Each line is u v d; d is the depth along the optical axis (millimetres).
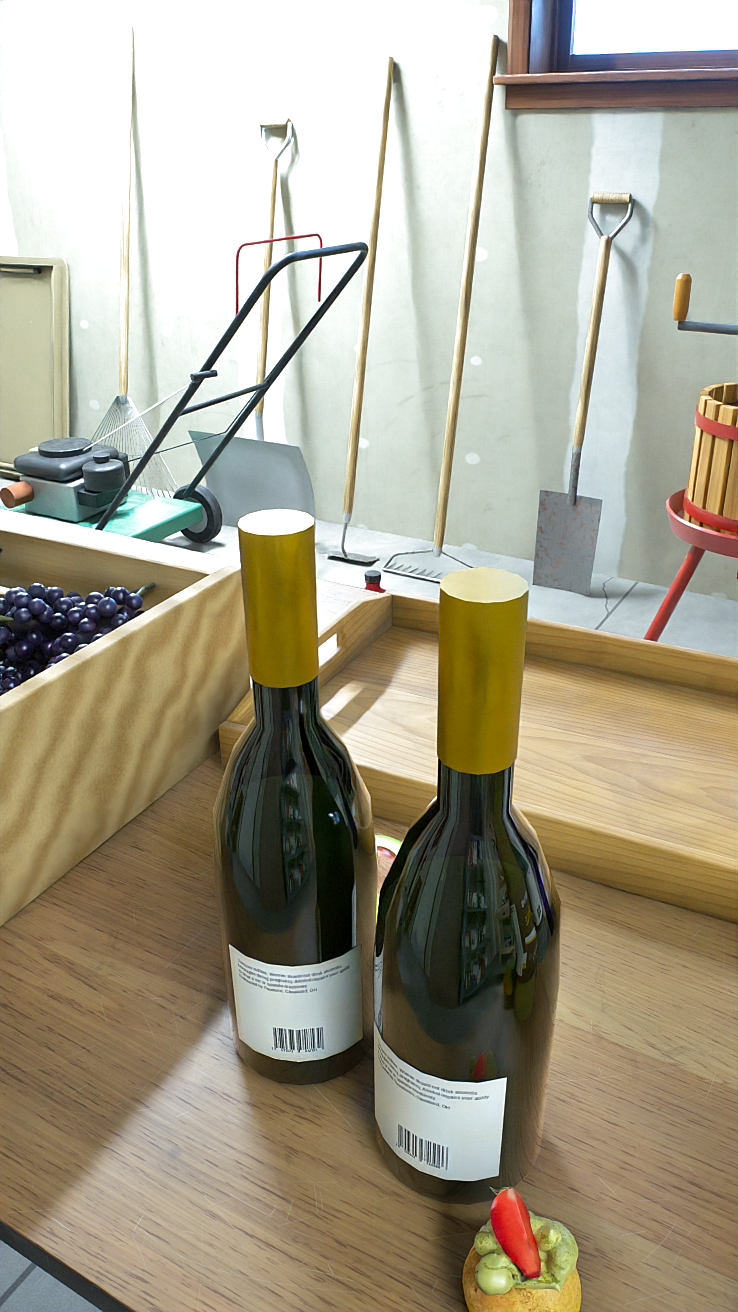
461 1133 460
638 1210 484
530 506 3139
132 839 754
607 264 2674
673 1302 444
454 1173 474
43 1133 527
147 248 3478
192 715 817
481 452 3149
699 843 727
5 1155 515
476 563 3200
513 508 3172
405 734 866
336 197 3044
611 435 2914
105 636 721
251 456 3317
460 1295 449
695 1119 530
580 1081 554
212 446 3372
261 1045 543
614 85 2516
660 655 933
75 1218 484
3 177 3677
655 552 2991
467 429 3141
